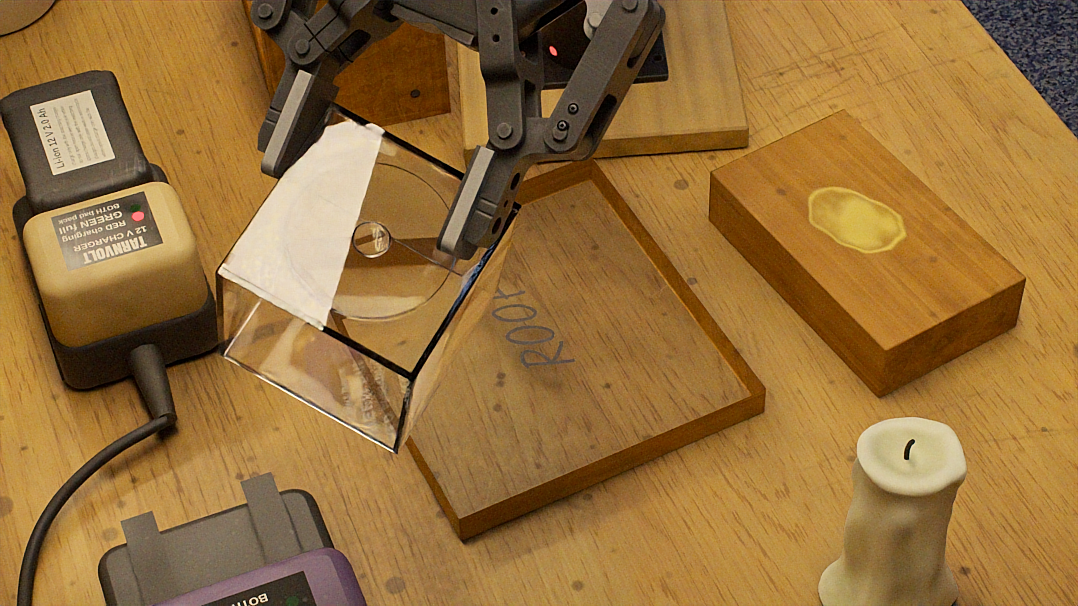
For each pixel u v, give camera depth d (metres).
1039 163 1.136
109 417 1.039
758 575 0.959
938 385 1.032
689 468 1.003
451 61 1.213
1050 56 2.527
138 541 0.926
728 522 0.980
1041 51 2.533
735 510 0.985
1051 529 0.971
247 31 1.238
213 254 1.113
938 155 1.143
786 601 0.949
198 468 1.015
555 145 0.661
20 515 1.000
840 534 0.973
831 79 1.189
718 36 1.193
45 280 0.997
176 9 1.254
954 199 1.120
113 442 1.005
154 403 1.017
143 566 0.917
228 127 1.181
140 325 1.029
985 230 1.103
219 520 0.948
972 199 1.119
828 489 0.991
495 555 0.972
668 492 0.994
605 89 0.658
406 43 1.136
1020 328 1.056
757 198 1.073
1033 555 0.962
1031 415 1.017
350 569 0.864
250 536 0.942
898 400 1.027
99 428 1.034
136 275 1.004
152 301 1.020
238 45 1.230
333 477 1.008
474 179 0.669
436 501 0.995
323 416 1.034
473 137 1.143
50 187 1.037
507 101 0.667
